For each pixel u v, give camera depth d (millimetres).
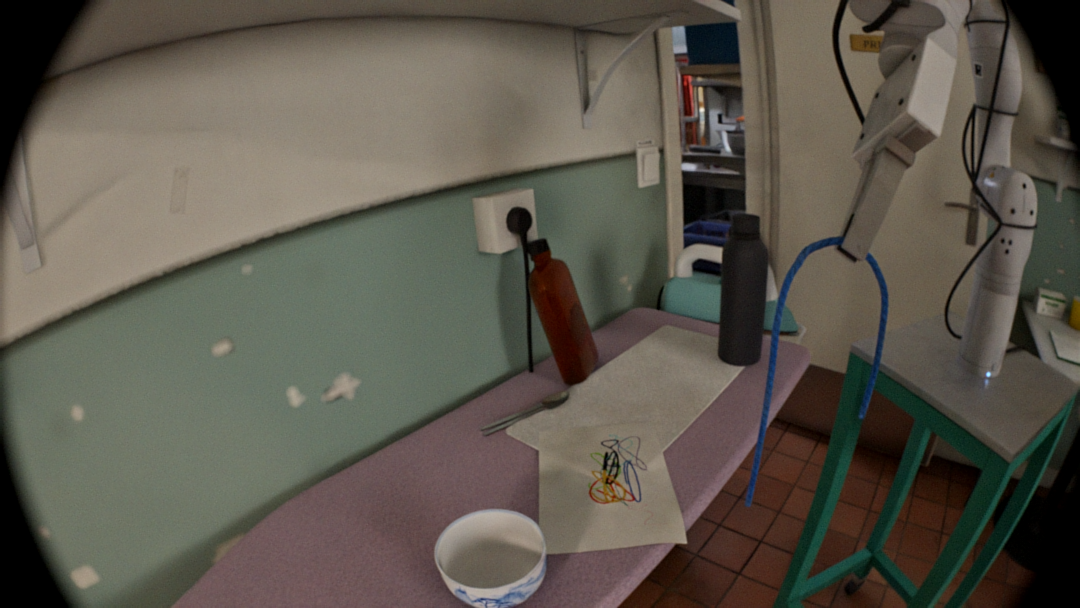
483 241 714
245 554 435
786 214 1685
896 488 939
